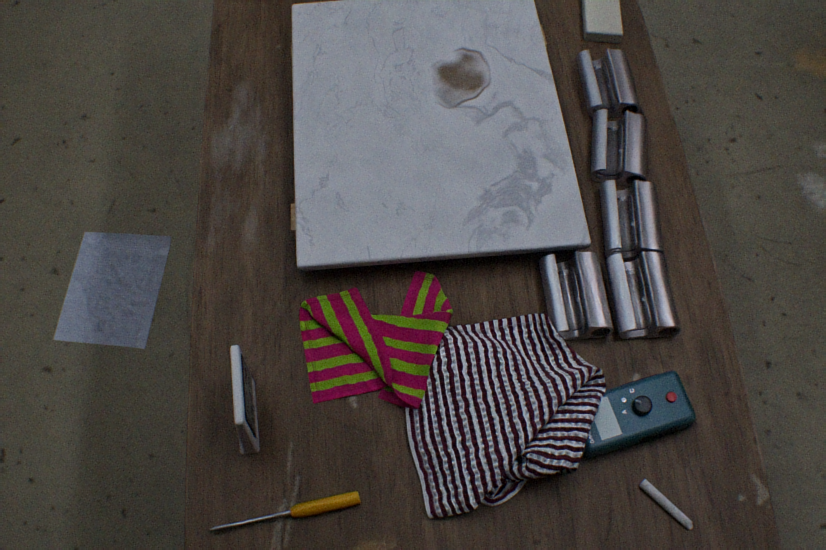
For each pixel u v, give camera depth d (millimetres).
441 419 959
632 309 1016
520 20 1225
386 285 1070
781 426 1750
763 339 1847
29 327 1881
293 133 1135
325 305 1045
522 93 1159
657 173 1146
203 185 1144
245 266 1085
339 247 1048
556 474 954
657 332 1019
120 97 2195
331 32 1217
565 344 1006
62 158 2104
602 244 1094
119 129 2144
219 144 1177
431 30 1216
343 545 920
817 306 1883
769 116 2145
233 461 965
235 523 922
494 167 1101
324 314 1038
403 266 1082
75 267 1953
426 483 946
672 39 2271
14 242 1989
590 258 1050
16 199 2048
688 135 2114
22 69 2255
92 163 2095
